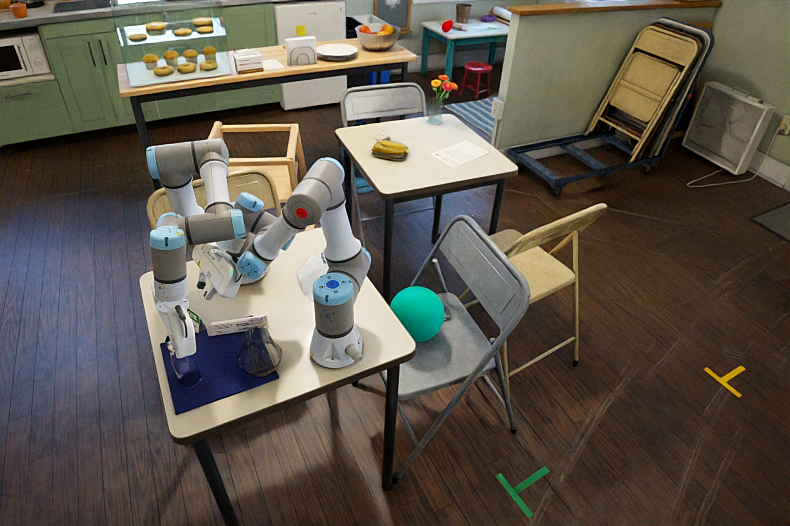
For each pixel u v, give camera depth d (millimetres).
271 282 1425
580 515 1650
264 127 2258
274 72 2443
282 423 1893
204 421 1065
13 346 2121
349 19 4455
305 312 1336
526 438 1879
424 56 4948
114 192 3136
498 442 1862
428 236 2878
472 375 1505
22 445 1759
